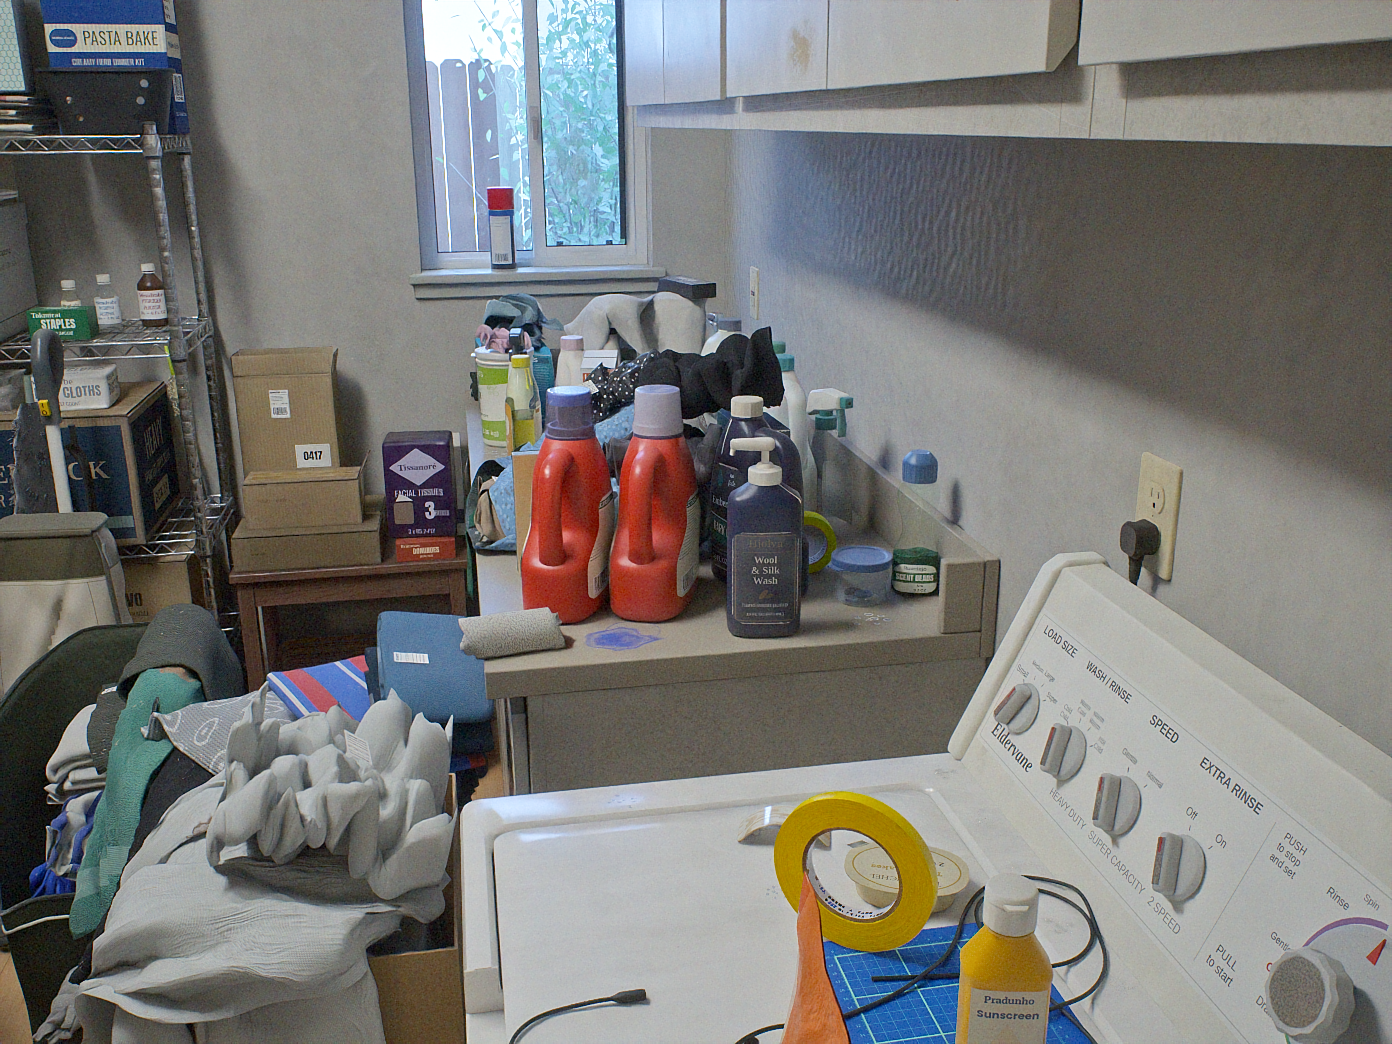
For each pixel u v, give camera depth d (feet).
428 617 6.170
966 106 2.930
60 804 7.434
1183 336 3.912
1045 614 4.127
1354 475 3.197
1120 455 4.333
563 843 3.800
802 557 5.737
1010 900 2.606
